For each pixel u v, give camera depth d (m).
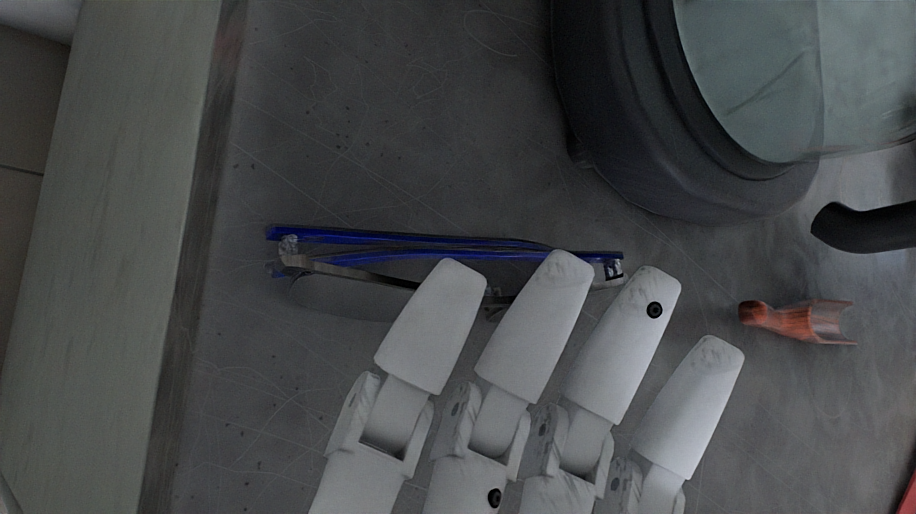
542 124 0.286
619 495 0.144
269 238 0.189
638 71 0.265
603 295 0.296
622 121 0.268
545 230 0.280
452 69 0.261
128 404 0.246
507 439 0.134
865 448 0.421
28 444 0.465
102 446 0.269
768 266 0.380
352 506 0.115
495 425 0.133
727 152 0.290
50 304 0.519
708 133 0.283
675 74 0.274
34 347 0.555
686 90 0.277
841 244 0.259
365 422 0.121
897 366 0.462
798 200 0.330
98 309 0.337
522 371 0.133
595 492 0.138
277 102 0.216
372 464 0.119
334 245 0.222
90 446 0.288
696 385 0.143
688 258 0.336
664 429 0.143
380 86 0.240
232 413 0.196
